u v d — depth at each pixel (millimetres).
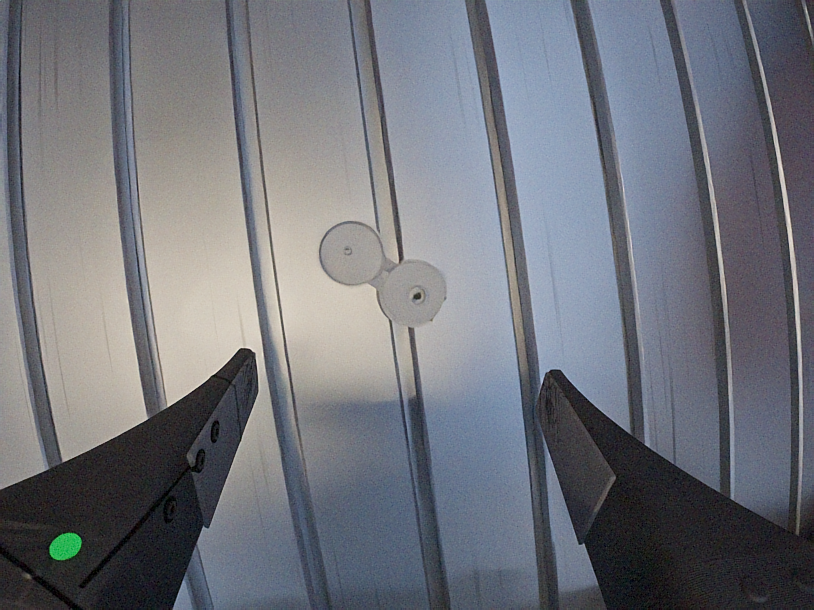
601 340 215
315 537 210
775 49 229
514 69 208
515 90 208
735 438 226
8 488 61
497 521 209
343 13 198
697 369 222
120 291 187
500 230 208
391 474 203
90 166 185
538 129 210
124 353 188
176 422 84
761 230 227
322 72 197
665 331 219
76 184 184
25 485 62
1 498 58
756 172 226
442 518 206
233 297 193
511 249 221
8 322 180
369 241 180
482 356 207
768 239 227
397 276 176
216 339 193
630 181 216
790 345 238
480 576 209
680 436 221
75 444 185
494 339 208
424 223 203
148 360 197
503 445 209
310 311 198
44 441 185
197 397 93
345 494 200
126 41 197
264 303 207
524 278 211
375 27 200
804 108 231
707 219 228
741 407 226
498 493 209
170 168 189
